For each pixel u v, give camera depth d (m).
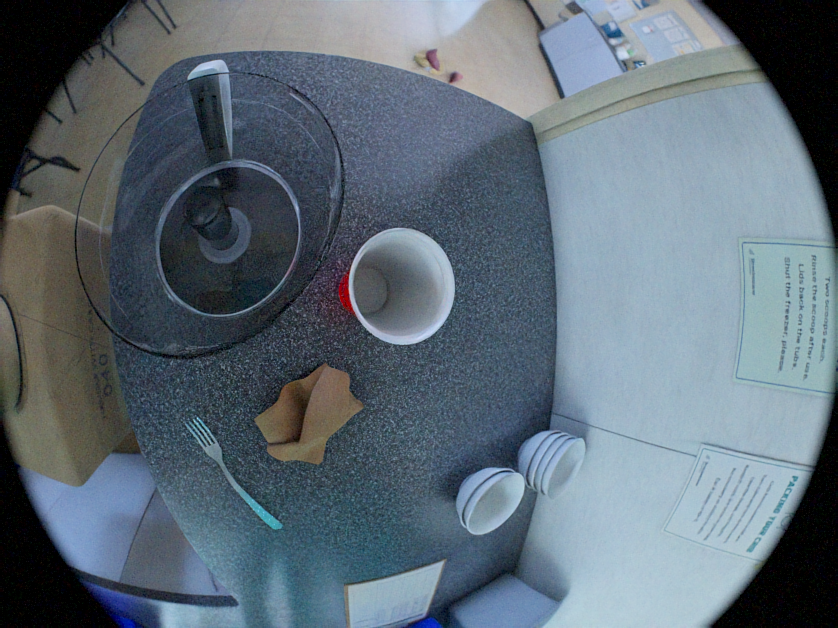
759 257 0.140
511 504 0.396
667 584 0.168
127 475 0.456
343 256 0.306
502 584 0.501
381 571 0.350
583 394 0.461
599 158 0.365
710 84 0.108
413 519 0.374
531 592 0.439
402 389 0.352
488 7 1.546
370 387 0.331
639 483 0.322
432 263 0.249
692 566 0.141
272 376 0.274
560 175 0.453
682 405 0.273
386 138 0.319
